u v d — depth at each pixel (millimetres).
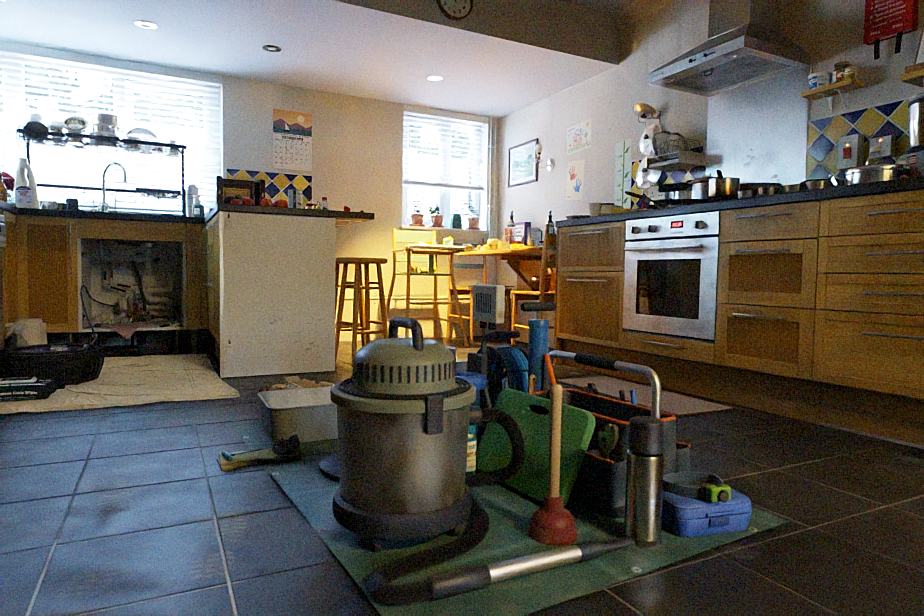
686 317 2810
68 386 2782
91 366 2869
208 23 3497
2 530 1265
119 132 4182
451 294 5175
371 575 1099
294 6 3255
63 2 3251
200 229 3862
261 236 3143
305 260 3255
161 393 2606
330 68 4236
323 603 1006
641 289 3072
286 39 3719
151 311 4269
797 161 2931
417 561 1110
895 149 2543
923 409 1990
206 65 4216
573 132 4529
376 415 1152
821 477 1689
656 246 2903
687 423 2291
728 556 1199
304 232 3244
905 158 2279
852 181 2169
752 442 2039
